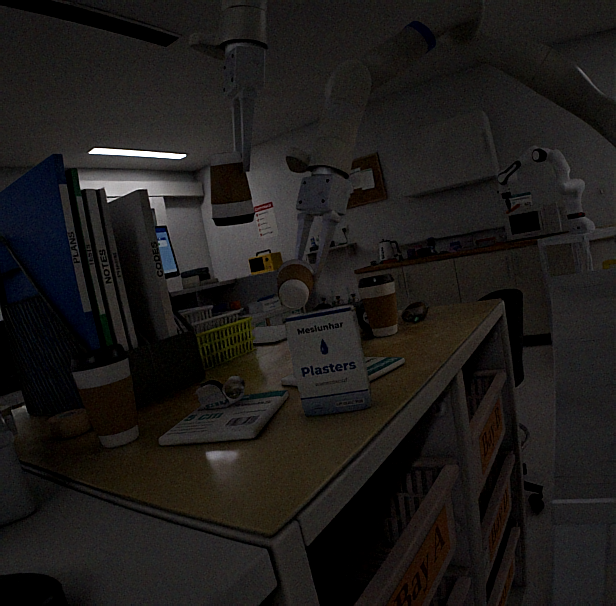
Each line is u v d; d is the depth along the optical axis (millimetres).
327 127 755
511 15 2931
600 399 315
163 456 424
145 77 2973
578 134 3604
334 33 2919
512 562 949
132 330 648
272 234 5542
